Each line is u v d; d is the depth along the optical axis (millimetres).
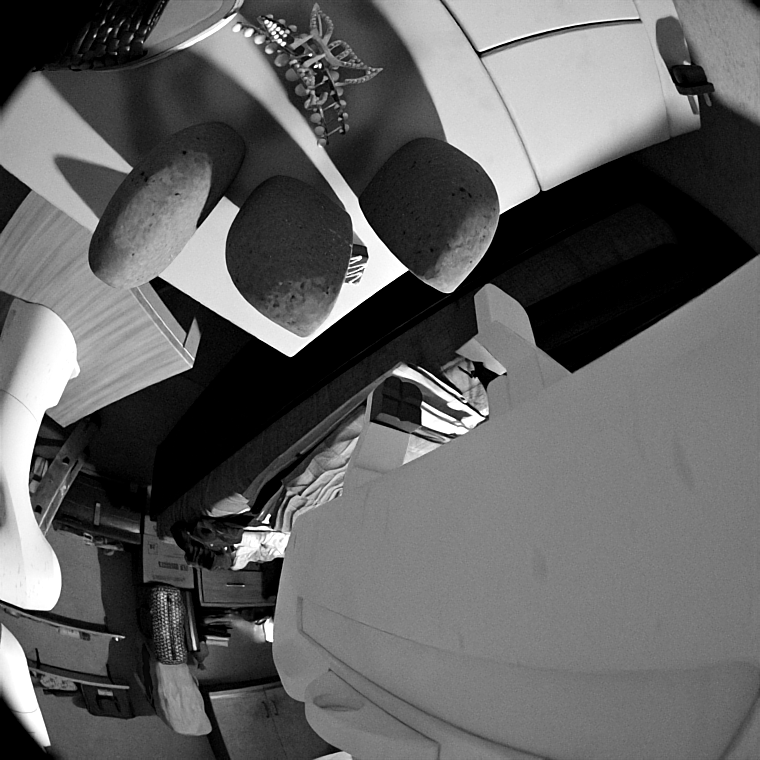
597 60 117
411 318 547
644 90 134
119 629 1051
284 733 1293
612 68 121
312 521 115
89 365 313
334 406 597
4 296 133
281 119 136
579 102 154
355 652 65
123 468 1281
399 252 144
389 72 127
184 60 69
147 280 108
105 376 344
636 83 129
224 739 927
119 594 1215
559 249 466
